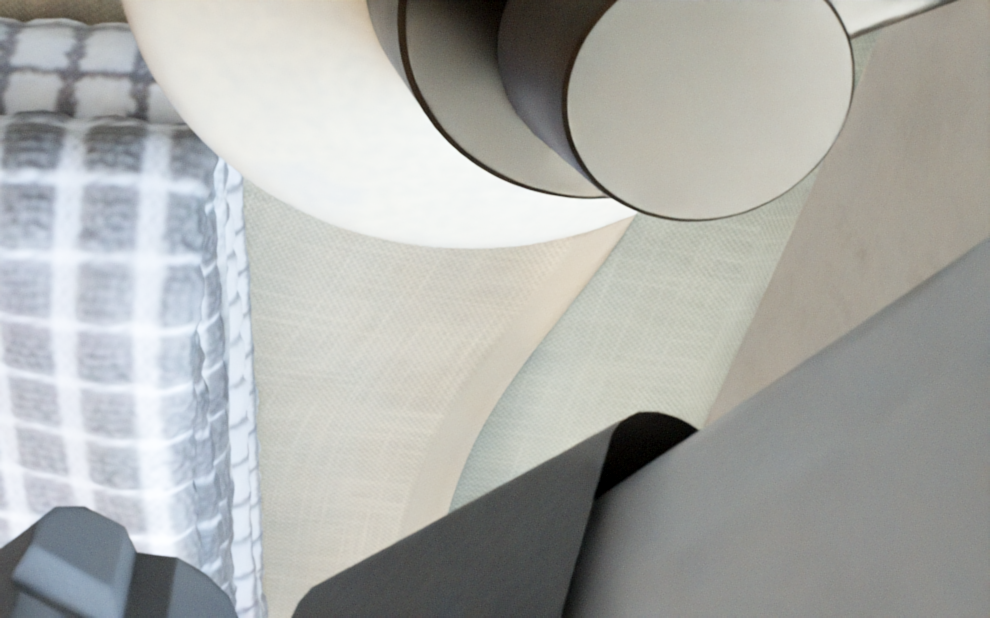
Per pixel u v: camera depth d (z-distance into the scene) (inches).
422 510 14.18
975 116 24.70
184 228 9.17
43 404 9.53
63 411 9.54
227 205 10.23
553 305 12.89
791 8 3.86
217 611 4.55
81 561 4.29
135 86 10.03
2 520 10.25
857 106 29.02
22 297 9.10
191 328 9.32
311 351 13.03
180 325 9.24
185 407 9.56
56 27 10.26
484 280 12.70
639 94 3.87
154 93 10.06
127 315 9.15
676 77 3.87
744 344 32.10
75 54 10.10
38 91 9.98
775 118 3.97
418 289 12.72
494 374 13.29
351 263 12.53
